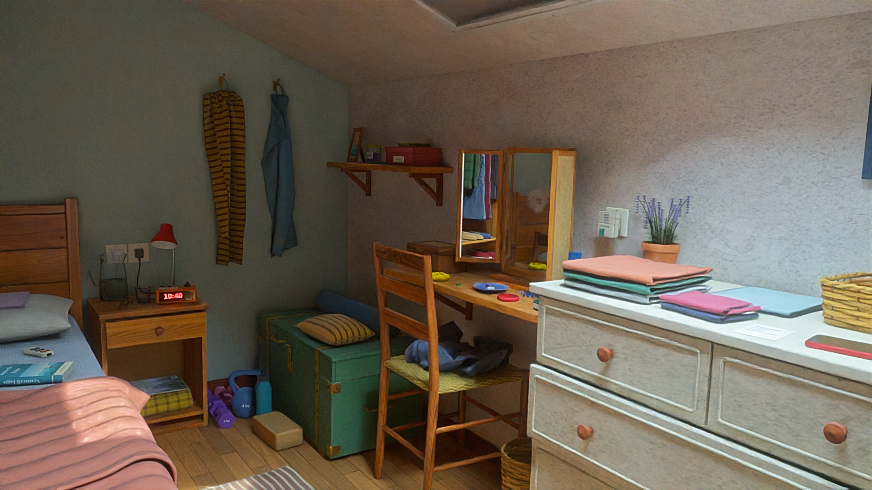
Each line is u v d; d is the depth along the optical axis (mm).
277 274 3318
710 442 1226
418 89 2883
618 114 1991
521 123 2348
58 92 2691
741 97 1669
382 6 2255
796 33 1550
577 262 1567
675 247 1728
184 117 2977
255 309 3275
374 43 2641
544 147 2259
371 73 3050
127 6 2794
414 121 2923
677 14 1688
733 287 1646
